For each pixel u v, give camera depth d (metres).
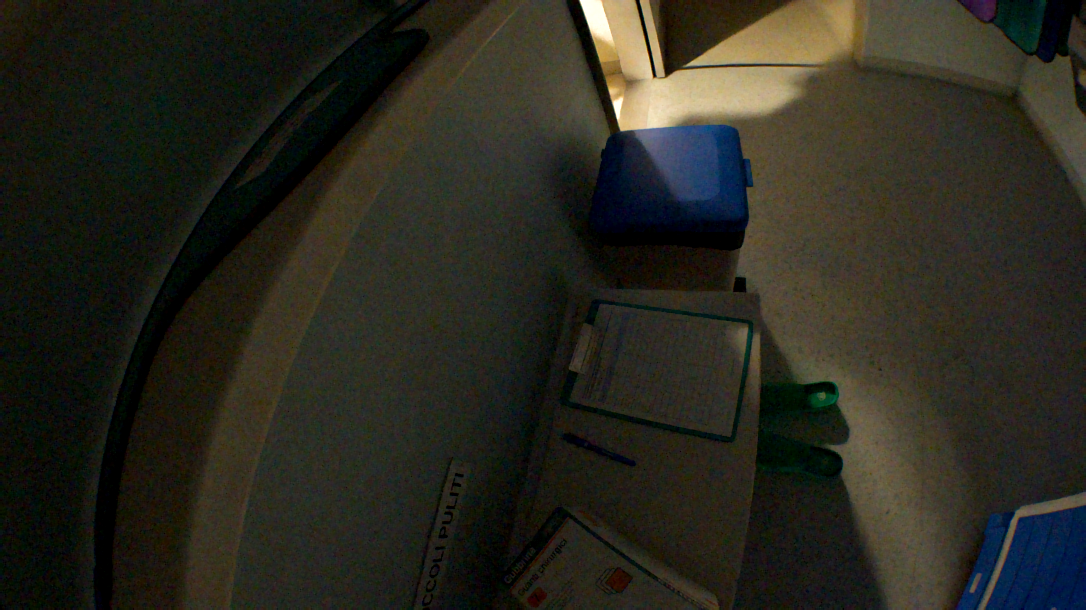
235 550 0.059
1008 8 0.477
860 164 1.208
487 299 0.530
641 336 0.701
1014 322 0.679
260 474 0.219
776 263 1.149
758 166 1.374
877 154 1.199
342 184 0.096
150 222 0.144
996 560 0.340
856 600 0.581
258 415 0.073
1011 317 0.692
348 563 0.286
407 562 0.364
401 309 0.378
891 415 0.787
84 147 0.085
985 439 0.601
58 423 0.072
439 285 0.434
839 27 1.605
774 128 1.452
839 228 1.120
